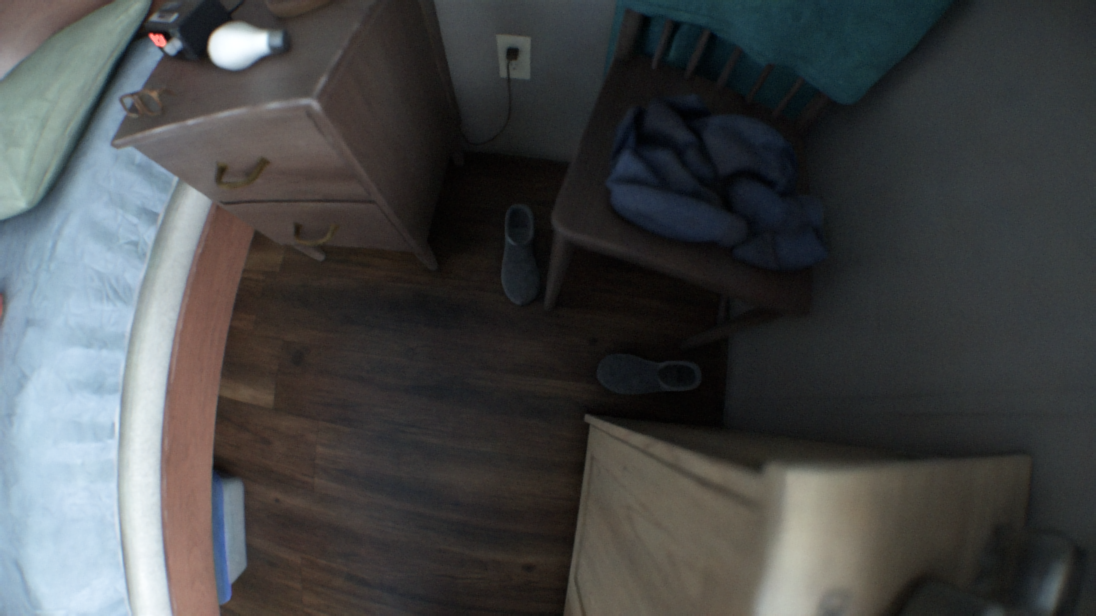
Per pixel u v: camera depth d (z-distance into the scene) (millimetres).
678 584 251
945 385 294
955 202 273
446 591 771
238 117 255
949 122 257
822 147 536
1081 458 116
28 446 183
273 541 741
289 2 249
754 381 760
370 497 786
